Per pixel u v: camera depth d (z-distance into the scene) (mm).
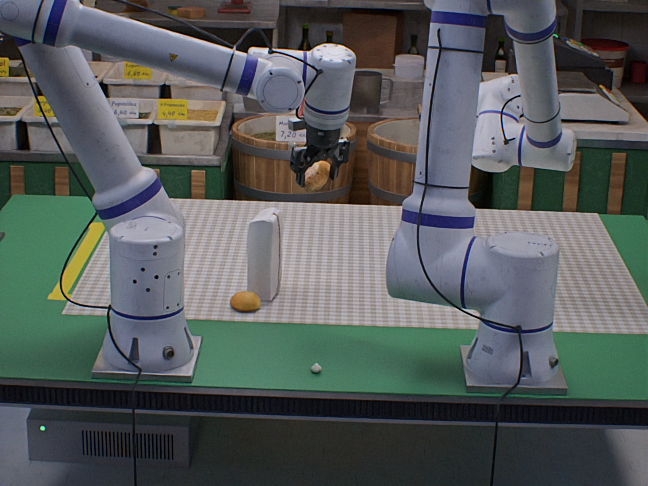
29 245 3659
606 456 3588
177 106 4282
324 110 2979
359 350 3056
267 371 2935
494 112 3306
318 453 3573
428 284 2879
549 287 2835
